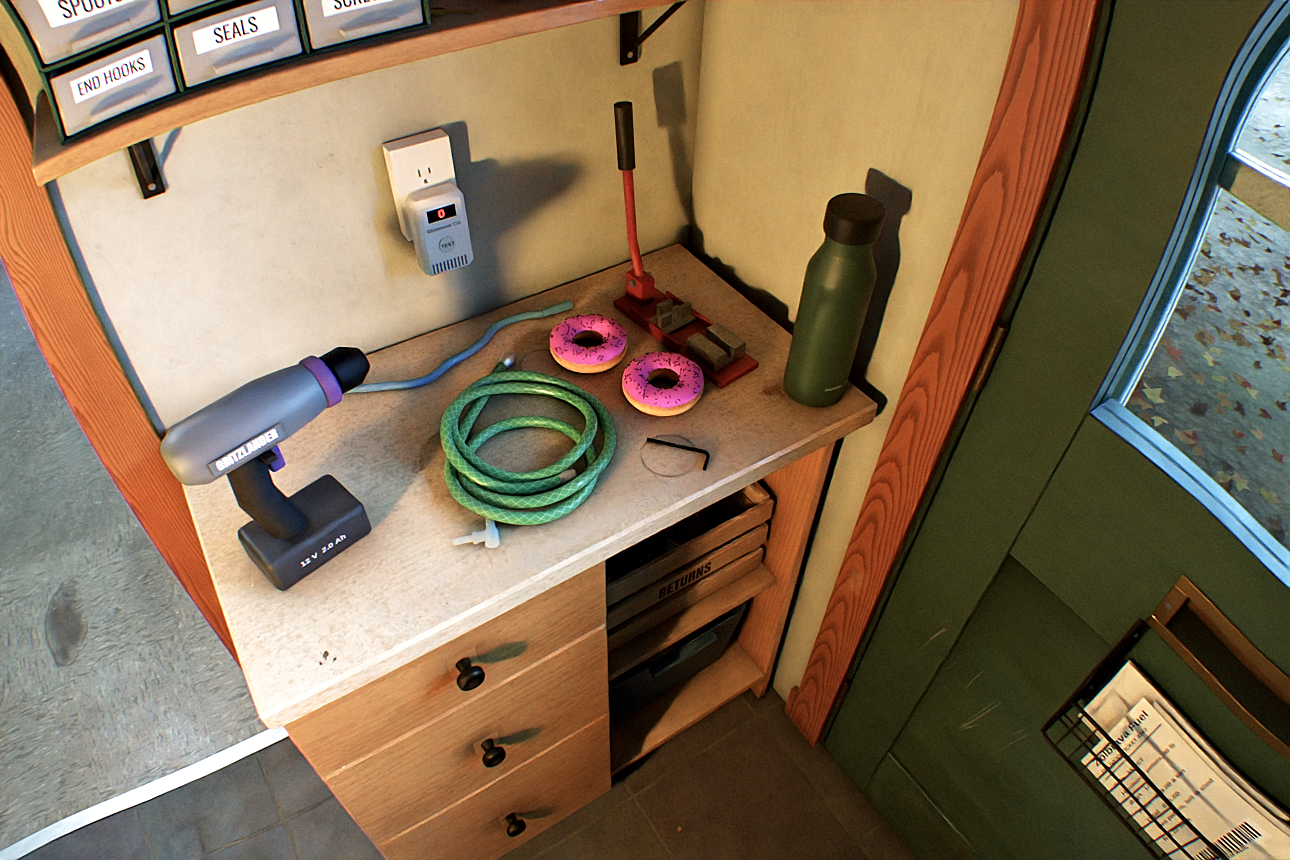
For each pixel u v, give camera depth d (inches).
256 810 59.52
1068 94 25.82
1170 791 30.56
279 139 33.77
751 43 39.32
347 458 37.70
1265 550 26.18
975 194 31.03
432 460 37.62
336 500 33.41
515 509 35.58
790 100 38.62
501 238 43.26
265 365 40.24
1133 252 26.83
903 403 39.18
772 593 56.84
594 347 41.38
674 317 44.31
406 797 41.21
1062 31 24.82
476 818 47.93
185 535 43.11
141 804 58.64
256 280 37.19
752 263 46.34
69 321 32.38
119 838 56.13
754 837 58.94
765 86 39.71
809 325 36.98
